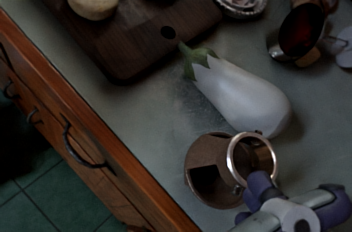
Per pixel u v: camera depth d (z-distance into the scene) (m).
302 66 0.456
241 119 0.321
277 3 0.499
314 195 0.109
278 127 0.313
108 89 0.330
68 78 0.317
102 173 0.543
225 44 0.420
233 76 0.326
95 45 0.323
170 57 0.377
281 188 0.366
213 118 0.367
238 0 0.452
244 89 0.317
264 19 0.472
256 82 0.322
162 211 0.304
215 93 0.334
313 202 0.105
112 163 0.330
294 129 0.410
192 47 0.396
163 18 0.372
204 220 0.315
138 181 0.305
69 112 0.320
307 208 0.101
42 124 0.769
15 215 0.995
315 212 0.103
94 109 0.315
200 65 0.334
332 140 0.429
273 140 0.389
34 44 0.318
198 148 0.264
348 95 0.480
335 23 0.541
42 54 0.318
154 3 0.375
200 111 0.364
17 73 0.509
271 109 0.307
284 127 0.319
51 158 1.101
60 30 0.334
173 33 0.377
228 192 0.298
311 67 0.471
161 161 0.322
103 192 0.757
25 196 1.026
